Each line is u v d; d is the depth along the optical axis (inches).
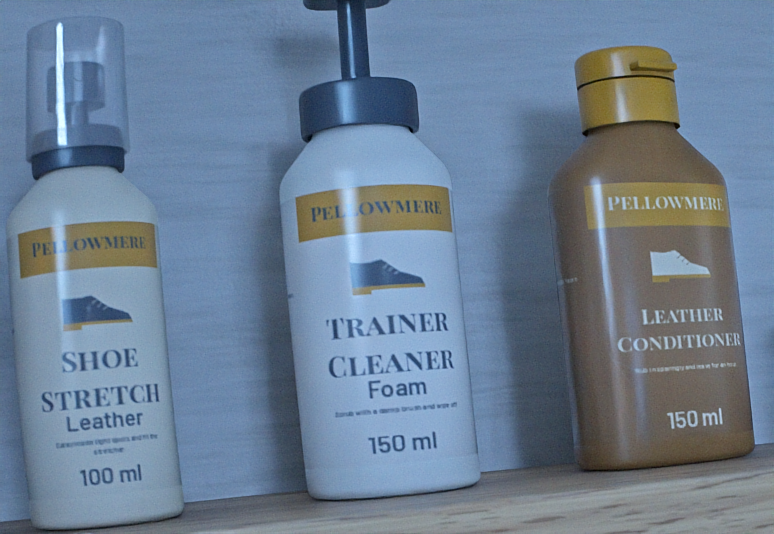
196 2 17.19
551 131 19.06
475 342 18.76
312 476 15.15
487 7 18.66
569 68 19.13
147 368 13.92
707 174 16.54
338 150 14.65
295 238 14.85
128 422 13.72
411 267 14.71
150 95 17.05
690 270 16.35
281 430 17.85
